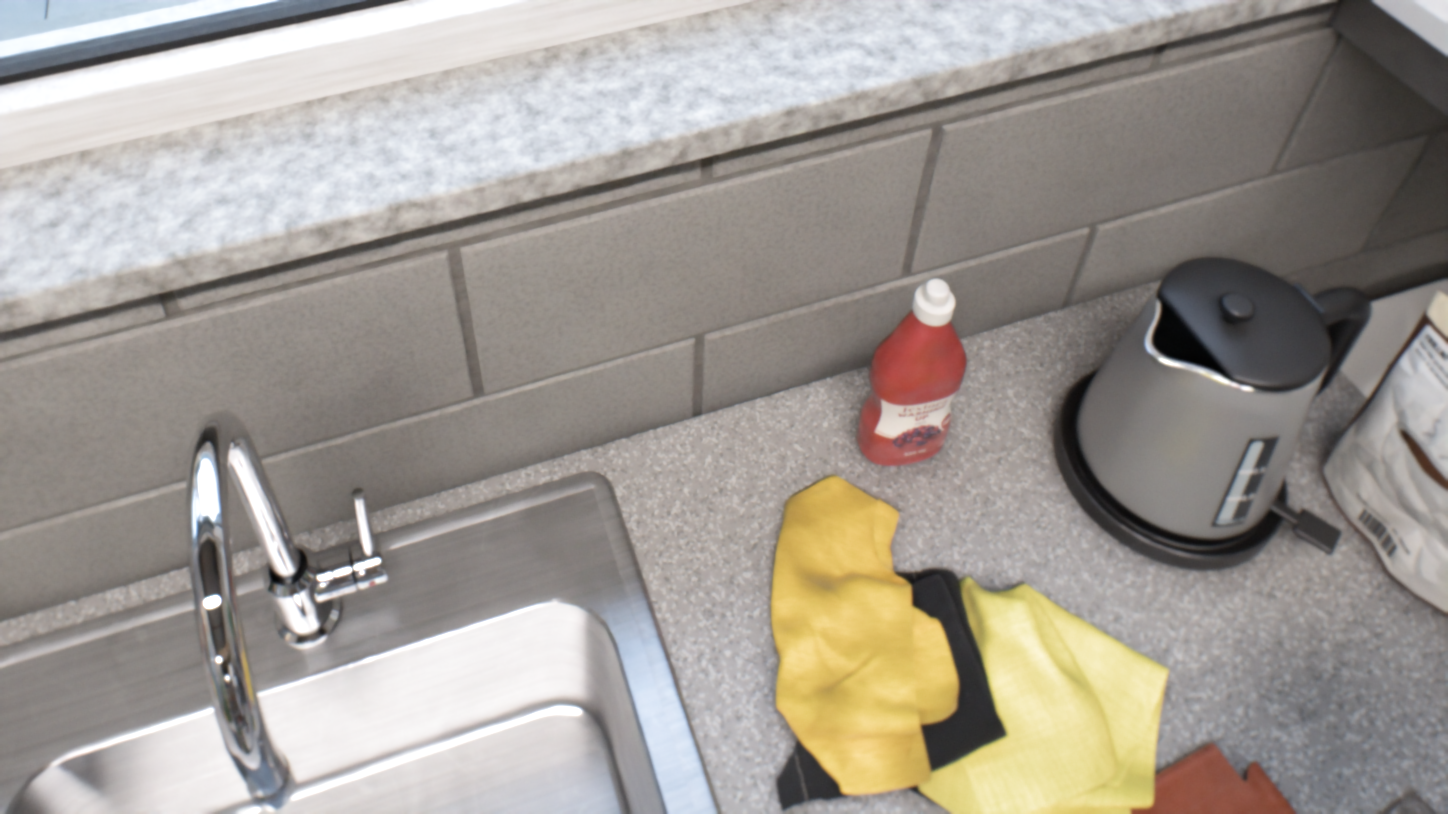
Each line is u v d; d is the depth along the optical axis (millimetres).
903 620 880
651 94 814
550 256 876
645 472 1012
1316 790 804
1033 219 1041
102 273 710
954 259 1045
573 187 782
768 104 801
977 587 892
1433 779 806
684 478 1006
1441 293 843
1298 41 987
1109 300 1131
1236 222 1152
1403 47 924
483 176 759
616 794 966
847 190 934
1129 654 869
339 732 948
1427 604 896
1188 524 906
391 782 980
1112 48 860
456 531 975
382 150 783
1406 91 1091
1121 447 919
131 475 892
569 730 1005
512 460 1037
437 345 904
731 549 955
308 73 811
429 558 958
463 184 755
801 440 1029
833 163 907
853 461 1011
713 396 1069
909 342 909
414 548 965
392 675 922
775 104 801
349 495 997
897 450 984
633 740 880
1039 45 837
